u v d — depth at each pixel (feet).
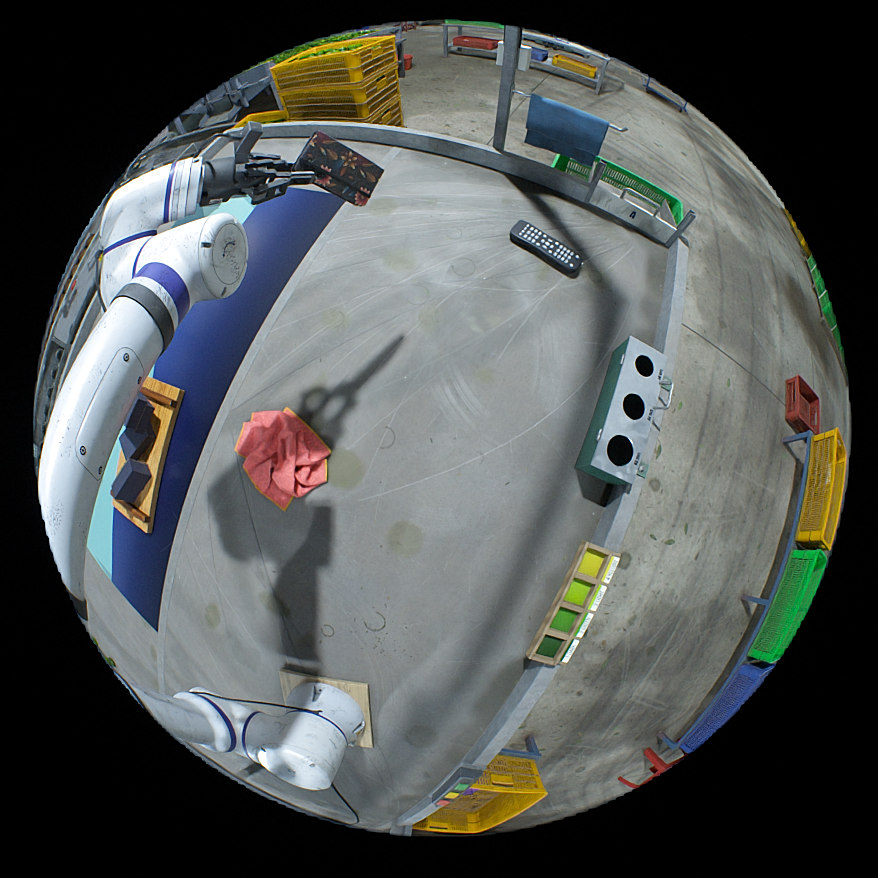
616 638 4.461
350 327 2.743
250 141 0.992
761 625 3.421
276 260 2.854
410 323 2.743
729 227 5.715
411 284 2.798
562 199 2.959
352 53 2.864
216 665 2.292
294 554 2.476
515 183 2.988
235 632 2.359
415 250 2.851
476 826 2.572
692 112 7.404
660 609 4.510
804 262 5.852
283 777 1.257
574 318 2.749
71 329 3.761
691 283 5.379
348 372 2.686
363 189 1.668
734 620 4.376
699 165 6.135
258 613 2.394
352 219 2.920
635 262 2.849
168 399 2.501
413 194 2.962
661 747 3.882
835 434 2.952
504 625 2.389
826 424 4.934
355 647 2.363
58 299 3.657
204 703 1.349
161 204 0.923
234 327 2.754
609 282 2.808
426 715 2.260
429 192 2.965
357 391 2.662
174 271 0.876
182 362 2.715
